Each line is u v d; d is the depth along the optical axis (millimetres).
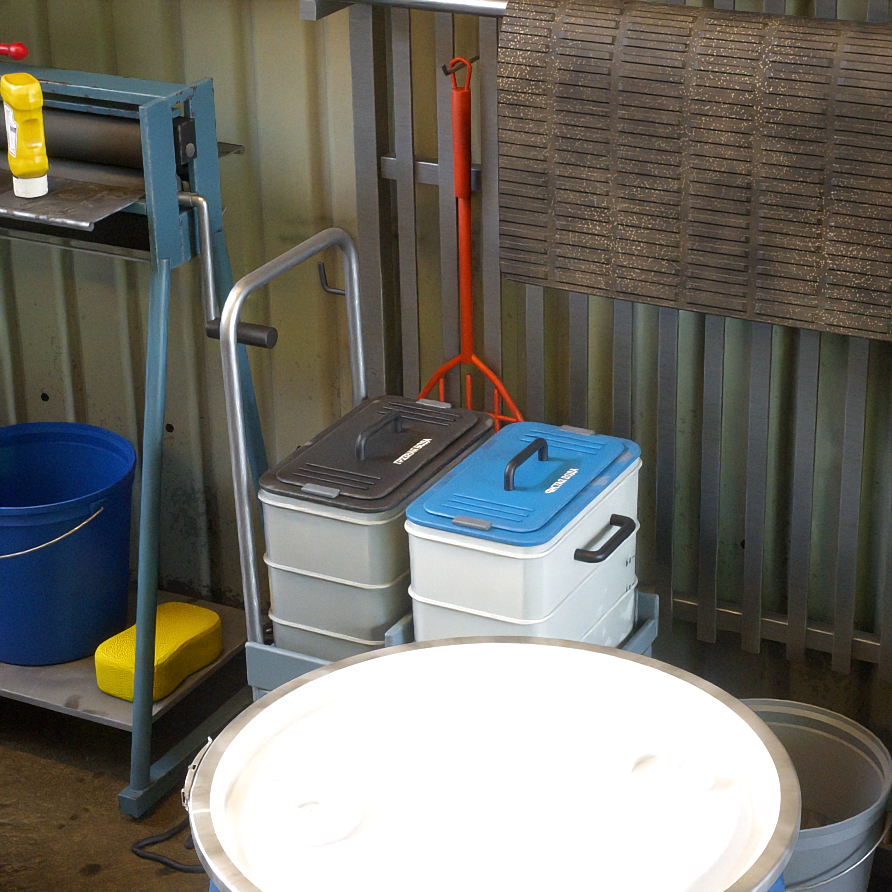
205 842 1668
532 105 2672
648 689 1884
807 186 2547
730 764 1780
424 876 1633
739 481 3016
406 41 2919
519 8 2659
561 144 2673
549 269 2745
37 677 3179
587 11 2626
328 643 2708
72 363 3505
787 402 2948
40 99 2788
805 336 2811
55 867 2955
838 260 2564
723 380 2893
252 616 2747
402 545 2654
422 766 1767
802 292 2599
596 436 2755
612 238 2687
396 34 2922
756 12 2555
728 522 3048
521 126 2690
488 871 1637
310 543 2660
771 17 2541
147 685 3005
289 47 3091
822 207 2549
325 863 1663
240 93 3163
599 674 1906
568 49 2629
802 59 2507
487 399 3069
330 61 3069
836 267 2568
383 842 1674
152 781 3059
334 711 1844
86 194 2860
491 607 2571
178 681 3138
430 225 3092
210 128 2913
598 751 1781
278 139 3156
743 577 3069
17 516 3079
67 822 3050
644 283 2689
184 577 3550
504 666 1927
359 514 2608
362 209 3046
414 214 3014
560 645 1923
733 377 2961
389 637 2637
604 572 2701
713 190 2601
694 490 3056
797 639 2982
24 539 3098
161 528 3534
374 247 3060
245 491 2682
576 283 2734
